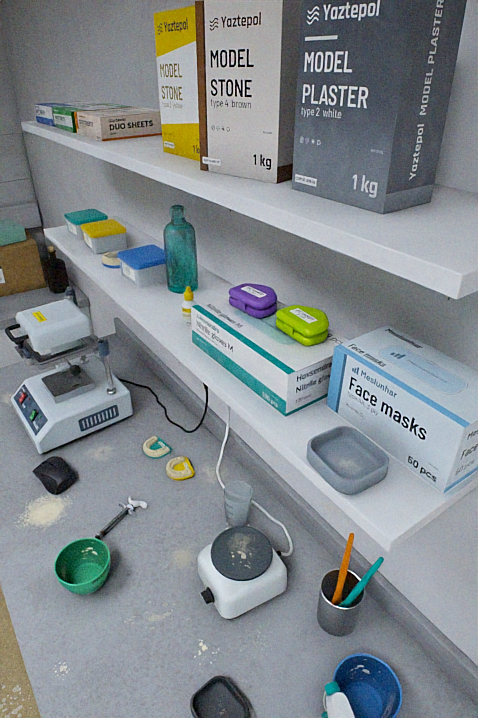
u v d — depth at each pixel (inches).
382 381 21.39
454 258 13.41
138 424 52.18
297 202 18.61
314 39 16.91
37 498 43.40
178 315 34.55
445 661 30.03
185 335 32.08
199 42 21.01
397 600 32.46
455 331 23.06
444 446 19.40
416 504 19.82
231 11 19.30
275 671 30.80
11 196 86.96
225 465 46.85
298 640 32.50
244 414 25.47
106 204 58.42
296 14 18.45
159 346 58.13
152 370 60.80
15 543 39.28
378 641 32.32
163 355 57.93
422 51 14.77
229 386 27.11
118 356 64.04
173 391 56.72
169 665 31.17
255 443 44.71
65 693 29.65
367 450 22.01
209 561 34.76
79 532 40.25
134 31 39.77
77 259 44.45
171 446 49.20
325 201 18.72
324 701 29.21
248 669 30.92
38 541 39.46
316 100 17.77
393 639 32.41
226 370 28.48
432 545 28.96
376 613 34.02
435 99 16.11
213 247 39.99
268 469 43.12
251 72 19.84
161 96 27.19
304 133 18.81
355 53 15.75
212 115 22.18
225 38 20.02
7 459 47.68
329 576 33.19
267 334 26.71
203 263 42.32
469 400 19.70
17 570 37.15
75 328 45.82
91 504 42.82
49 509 42.28
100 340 46.99
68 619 33.82
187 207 41.59
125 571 37.13
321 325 25.35
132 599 35.15
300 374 23.89
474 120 19.12
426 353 22.86
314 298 31.18
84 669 30.92
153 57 38.52
